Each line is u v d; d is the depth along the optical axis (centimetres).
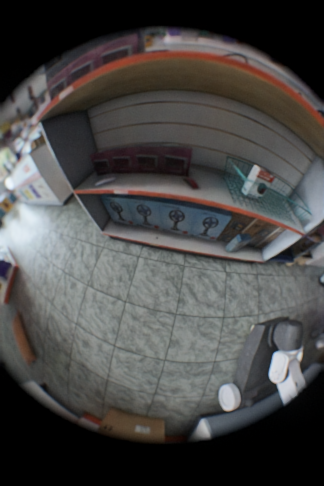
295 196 31.9
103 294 60.7
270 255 52.5
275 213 31.7
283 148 20.7
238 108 17.6
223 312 53.9
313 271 53.3
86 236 86.1
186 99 20.8
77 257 74.5
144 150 33.7
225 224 52.2
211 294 61.5
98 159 37.7
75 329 43.2
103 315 52.8
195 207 49.5
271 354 19.1
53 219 100.8
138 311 56.3
